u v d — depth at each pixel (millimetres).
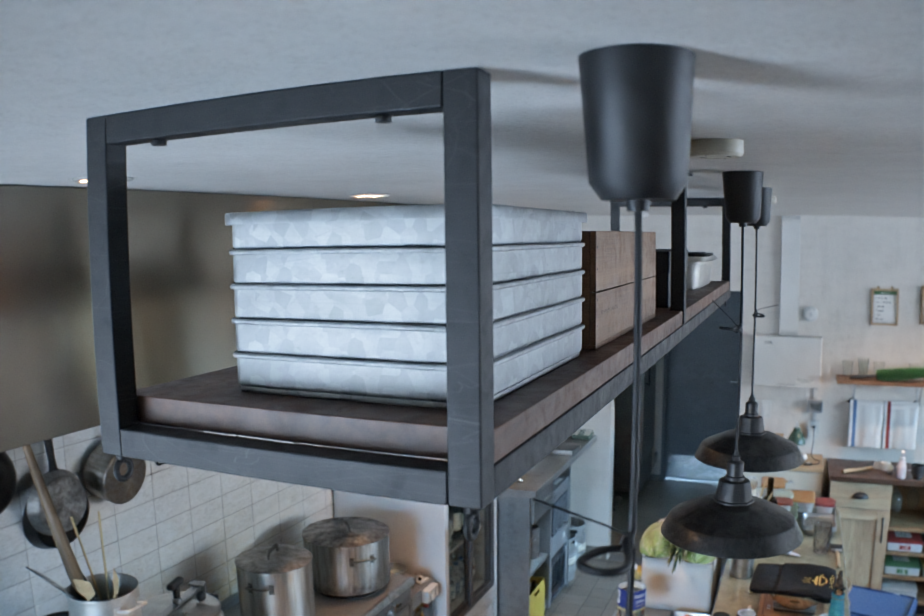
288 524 3793
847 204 3119
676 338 1596
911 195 2331
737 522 1600
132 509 2855
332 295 783
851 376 4878
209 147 1092
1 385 1527
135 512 2869
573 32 502
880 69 578
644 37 512
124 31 461
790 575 2800
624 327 1294
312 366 801
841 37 488
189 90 666
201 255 2087
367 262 764
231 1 415
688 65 543
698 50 545
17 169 1245
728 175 1592
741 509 1635
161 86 640
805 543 3446
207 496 3249
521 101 776
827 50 526
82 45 486
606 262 1163
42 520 2355
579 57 566
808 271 5079
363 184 1993
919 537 4708
